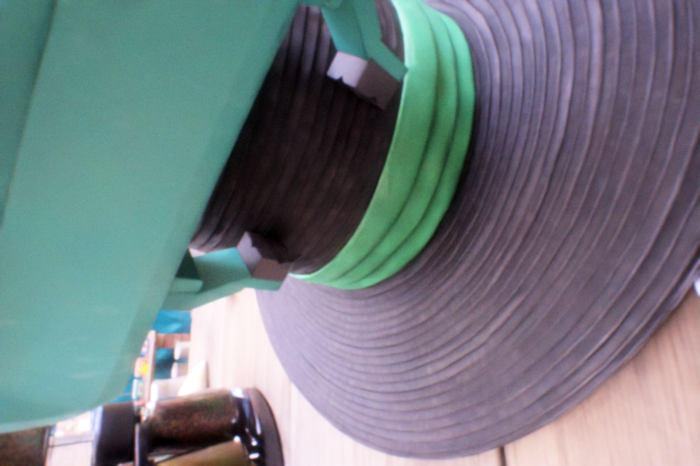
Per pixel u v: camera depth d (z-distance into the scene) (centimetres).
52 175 6.8
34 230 7.2
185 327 329.3
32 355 8.8
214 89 7.4
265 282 13.0
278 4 7.1
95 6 5.7
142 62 6.5
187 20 6.5
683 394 9.2
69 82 6.1
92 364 9.9
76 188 7.1
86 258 8.1
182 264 11.3
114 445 23.0
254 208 12.8
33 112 6.1
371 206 14.1
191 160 8.0
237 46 7.2
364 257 16.1
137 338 10.3
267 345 31.2
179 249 9.3
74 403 10.2
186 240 9.3
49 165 6.7
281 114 11.3
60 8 5.5
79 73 6.1
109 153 7.1
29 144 6.3
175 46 6.6
